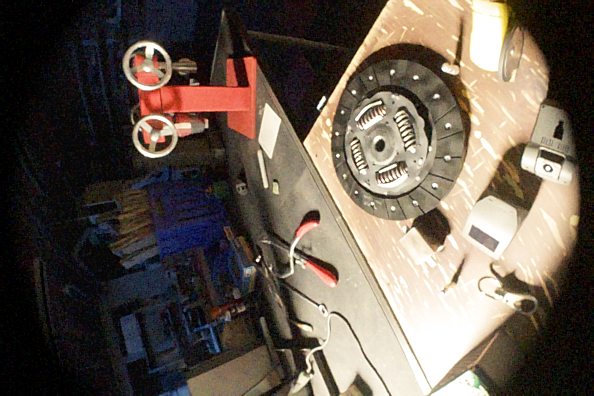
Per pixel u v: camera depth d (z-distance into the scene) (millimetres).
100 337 4701
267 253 1039
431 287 424
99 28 3357
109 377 4514
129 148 3241
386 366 560
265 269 1089
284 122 754
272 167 867
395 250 479
